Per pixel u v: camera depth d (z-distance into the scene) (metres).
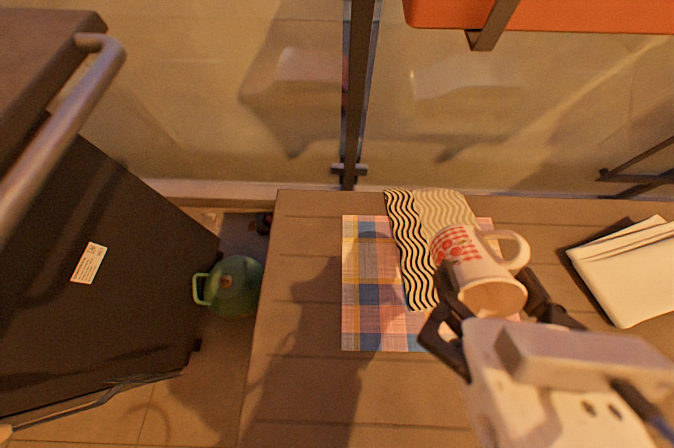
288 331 0.401
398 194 0.513
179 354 0.730
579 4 0.261
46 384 0.396
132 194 0.548
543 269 0.449
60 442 0.755
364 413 0.355
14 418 0.359
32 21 0.219
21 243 0.359
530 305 0.242
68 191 0.419
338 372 0.377
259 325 0.405
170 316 0.685
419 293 0.423
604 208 0.506
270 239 0.472
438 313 0.215
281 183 1.063
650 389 0.142
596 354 0.144
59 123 0.169
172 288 0.690
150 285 0.609
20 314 0.361
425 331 0.205
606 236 0.454
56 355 0.409
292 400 0.361
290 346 0.392
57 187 0.403
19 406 0.363
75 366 0.439
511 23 0.281
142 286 0.584
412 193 0.515
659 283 0.399
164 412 0.789
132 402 0.800
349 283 0.434
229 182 1.063
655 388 0.142
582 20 0.276
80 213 0.439
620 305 0.398
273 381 0.371
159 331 0.644
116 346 0.520
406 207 0.499
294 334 0.399
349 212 0.498
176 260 0.703
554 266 0.452
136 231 0.562
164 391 0.814
